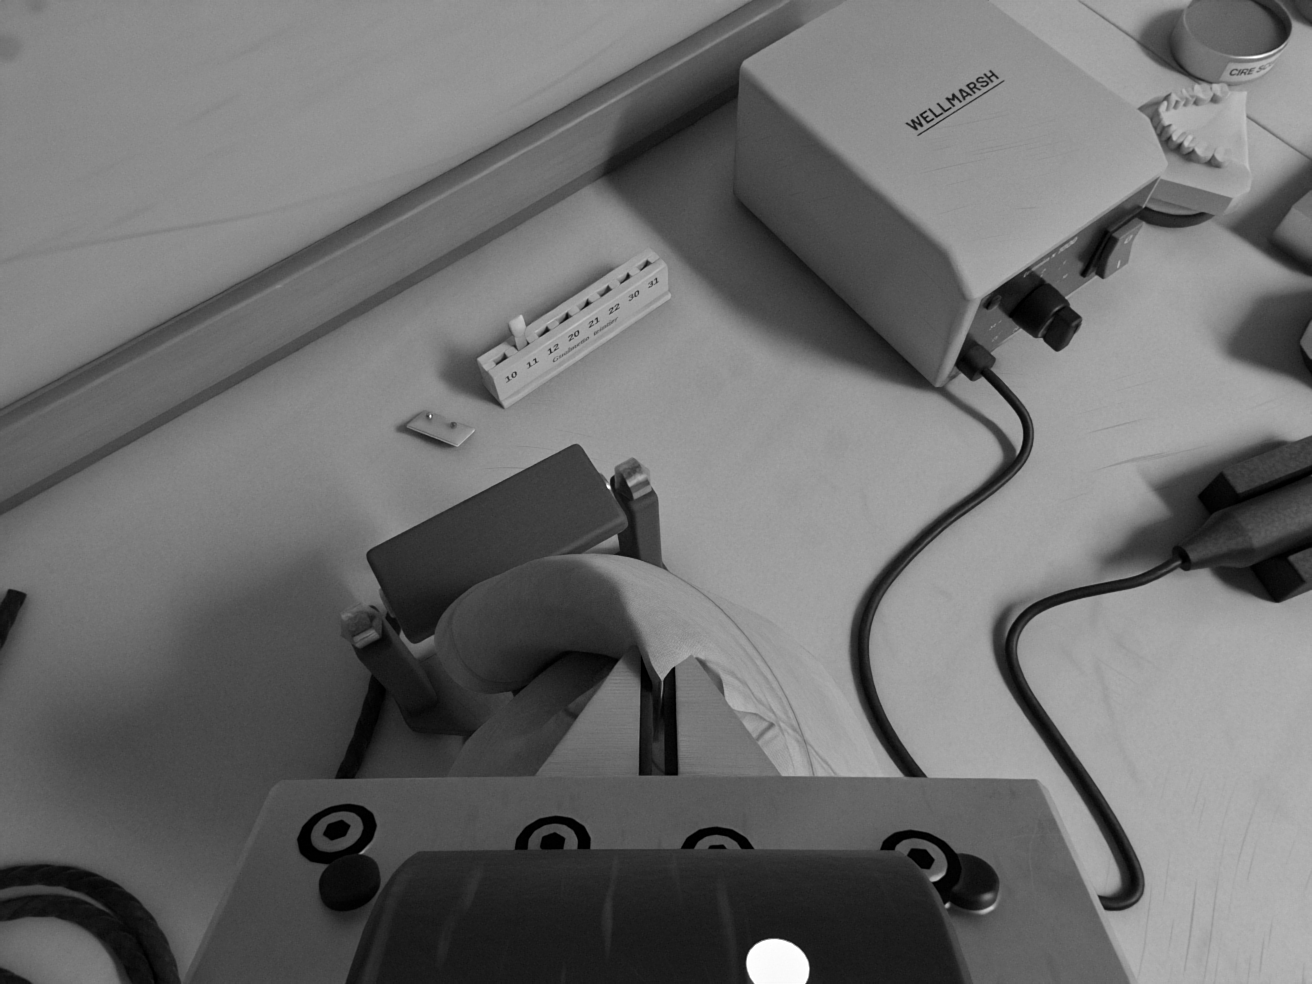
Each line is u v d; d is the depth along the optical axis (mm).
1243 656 471
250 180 487
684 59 588
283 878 110
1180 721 458
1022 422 514
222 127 459
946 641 478
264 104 464
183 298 513
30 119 408
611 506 381
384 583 371
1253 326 551
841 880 85
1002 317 510
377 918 81
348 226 539
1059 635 478
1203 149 549
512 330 514
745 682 208
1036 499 509
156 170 455
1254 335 549
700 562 500
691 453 528
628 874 86
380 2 462
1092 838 437
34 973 428
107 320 496
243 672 483
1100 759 452
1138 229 516
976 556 497
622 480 400
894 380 544
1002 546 499
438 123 530
